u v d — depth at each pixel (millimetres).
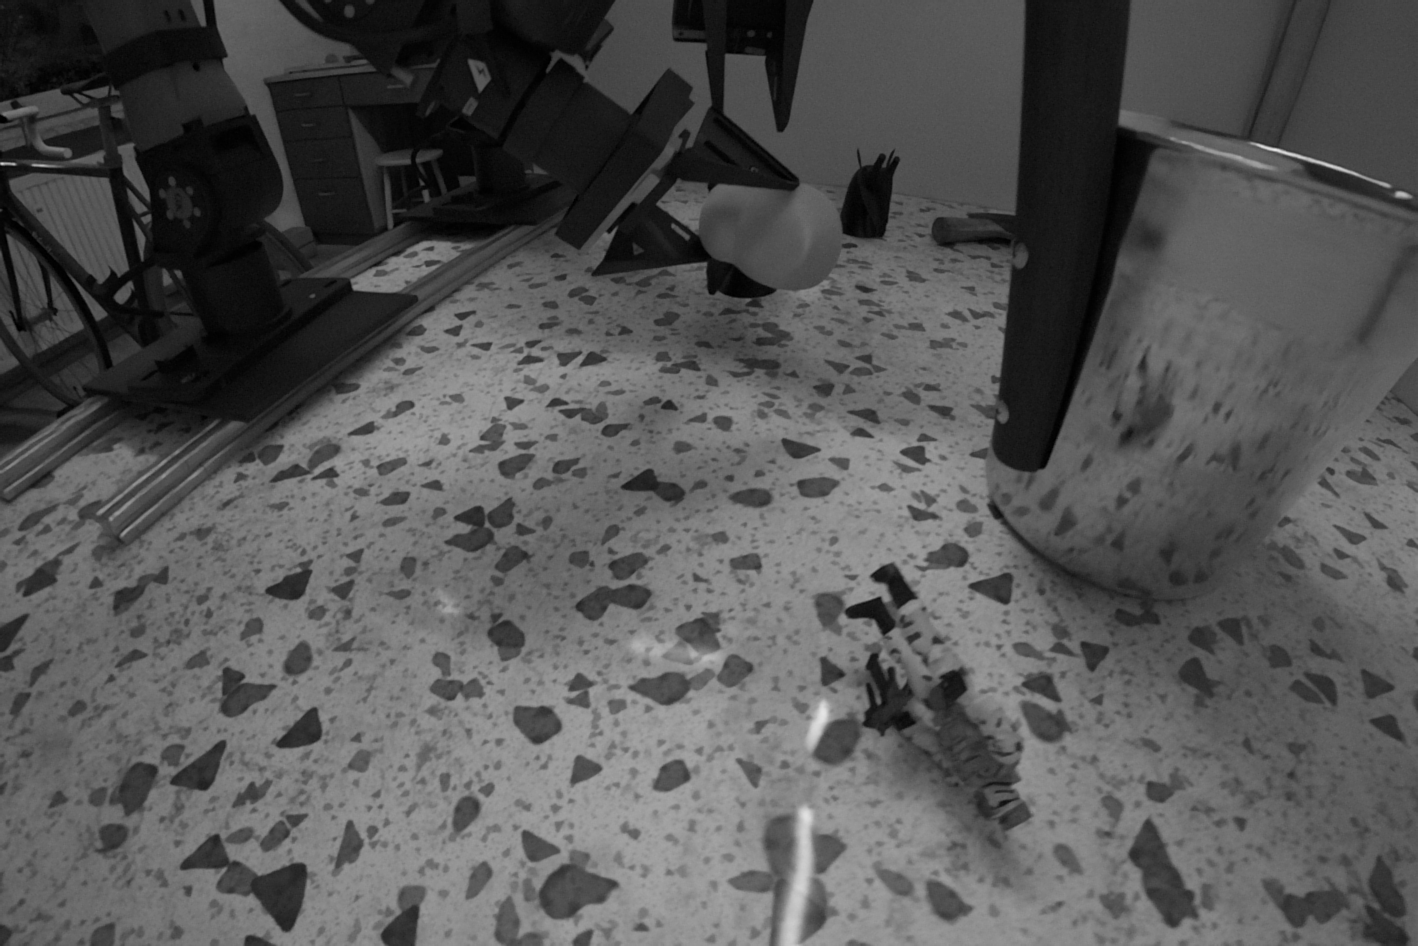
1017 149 832
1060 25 162
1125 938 164
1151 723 226
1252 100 698
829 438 377
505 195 690
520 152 316
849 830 196
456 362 438
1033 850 189
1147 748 217
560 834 191
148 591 256
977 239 729
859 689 241
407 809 193
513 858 184
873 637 261
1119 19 157
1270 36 643
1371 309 159
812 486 340
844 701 236
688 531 309
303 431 365
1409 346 168
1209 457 215
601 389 412
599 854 187
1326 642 256
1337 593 282
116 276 1280
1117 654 254
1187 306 191
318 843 180
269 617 251
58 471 323
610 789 205
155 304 1242
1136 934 164
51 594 247
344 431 366
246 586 264
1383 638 257
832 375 439
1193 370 201
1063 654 254
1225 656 252
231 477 326
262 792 190
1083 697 237
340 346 401
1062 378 243
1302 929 158
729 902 177
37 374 1562
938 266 646
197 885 162
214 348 378
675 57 859
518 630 256
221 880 165
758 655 252
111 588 255
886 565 208
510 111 296
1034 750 219
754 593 279
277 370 374
